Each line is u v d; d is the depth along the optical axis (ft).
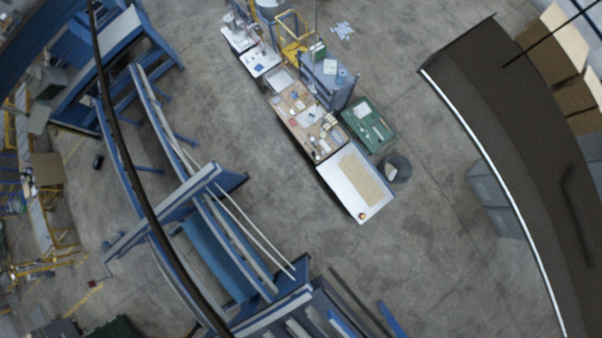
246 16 11.842
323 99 12.775
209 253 11.373
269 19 11.284
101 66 0.765
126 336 10.920
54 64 9.537
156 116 10.543
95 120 13.530
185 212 11.159
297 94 11.891
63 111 10.079
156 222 0.625
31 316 11.045
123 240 7.857
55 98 8.941
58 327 9.402
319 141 11.454
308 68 10.715
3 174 10.624
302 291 8.035
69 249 12.237
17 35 3.531
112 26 9.683
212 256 11.349
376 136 11.841
